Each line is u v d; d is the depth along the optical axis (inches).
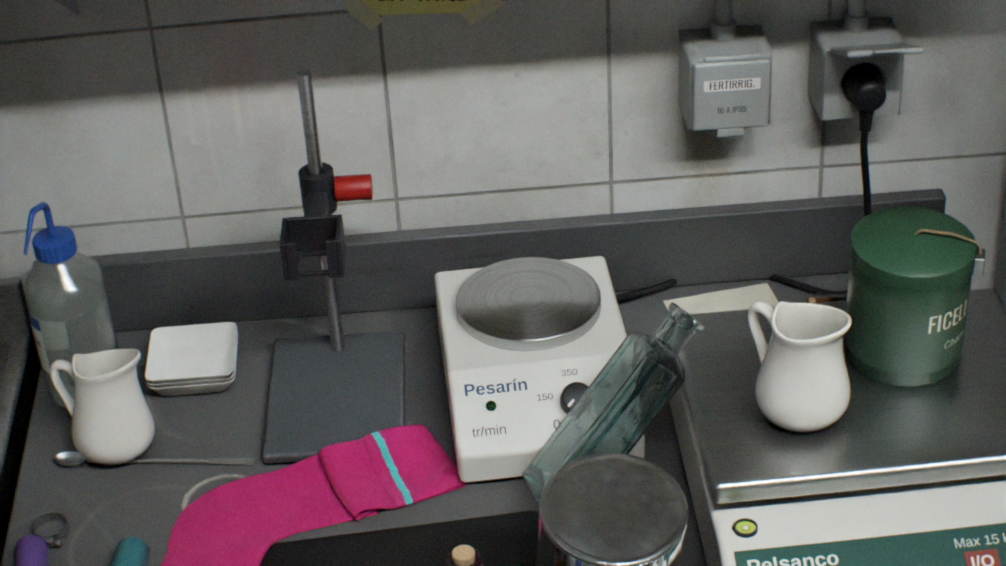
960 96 64.97
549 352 59.22
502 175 65.36
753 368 55.59
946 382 54.56
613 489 50.05
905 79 64.37
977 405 53.57
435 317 66.16
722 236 65.90
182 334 64.45
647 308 66.07
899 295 52.53
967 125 65.72
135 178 64.12
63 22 60.28
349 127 63.67
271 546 56.16
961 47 63.77
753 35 61.95
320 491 58.32
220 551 55.90
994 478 52.72
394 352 63.60
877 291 52.90
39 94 61.79
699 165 65.81
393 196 65.50
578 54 62.74
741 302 66.01
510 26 61.89
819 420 52.13
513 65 62.78
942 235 53.27
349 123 63.58
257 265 64.95
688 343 56.79
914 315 52.79
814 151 65.85
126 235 65.49
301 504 57.82
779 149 65.68
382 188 65.26
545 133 64.49
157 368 63.19
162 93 62.22
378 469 58.71
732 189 66.53
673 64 63.27
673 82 63.70
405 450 59.20
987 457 51.63
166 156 63.71
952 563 50.57
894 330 53.29
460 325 60.66
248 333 65.81
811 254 66.70
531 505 57.50
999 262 68.10
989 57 64.10
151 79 61.87
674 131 64.88
